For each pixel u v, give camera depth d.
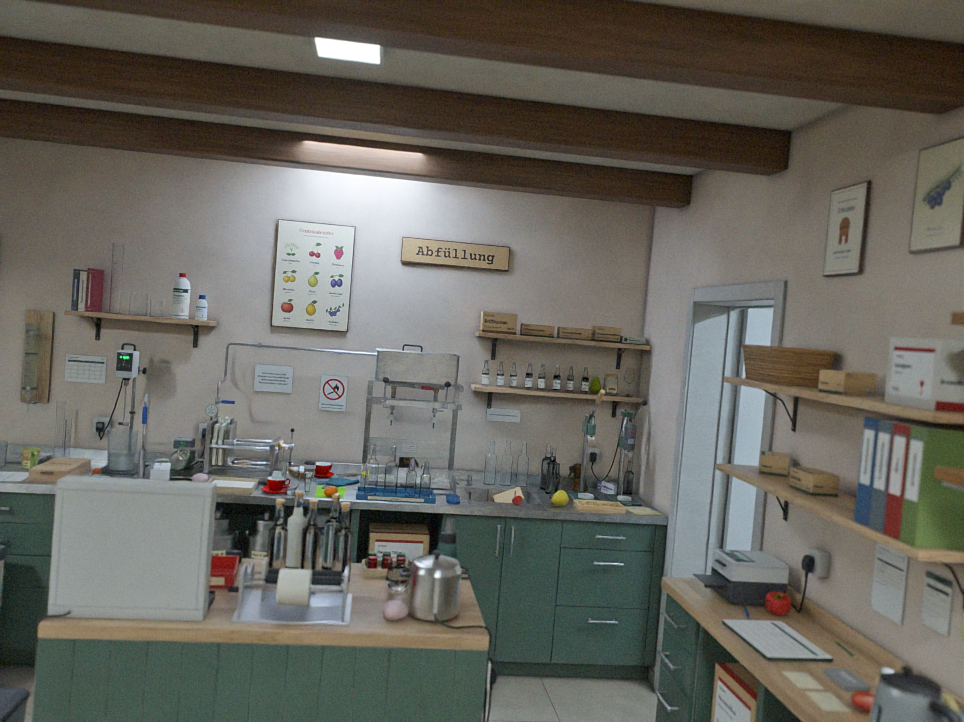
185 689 2.329
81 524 2.318
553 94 3.056
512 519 4.190
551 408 4.877
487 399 4.825
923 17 2.116
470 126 3.137
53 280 4.490
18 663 3.987
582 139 3.195
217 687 2.340
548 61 2.219
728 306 4.169
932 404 2.062
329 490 4.075
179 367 4.596
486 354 4.812
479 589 4.186
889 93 2.263
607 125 3.204
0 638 3.904
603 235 4.866
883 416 2.571
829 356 2.804
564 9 2.126
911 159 2.534
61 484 2.306
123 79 2.972
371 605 2.616
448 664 2.422
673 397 4.357
